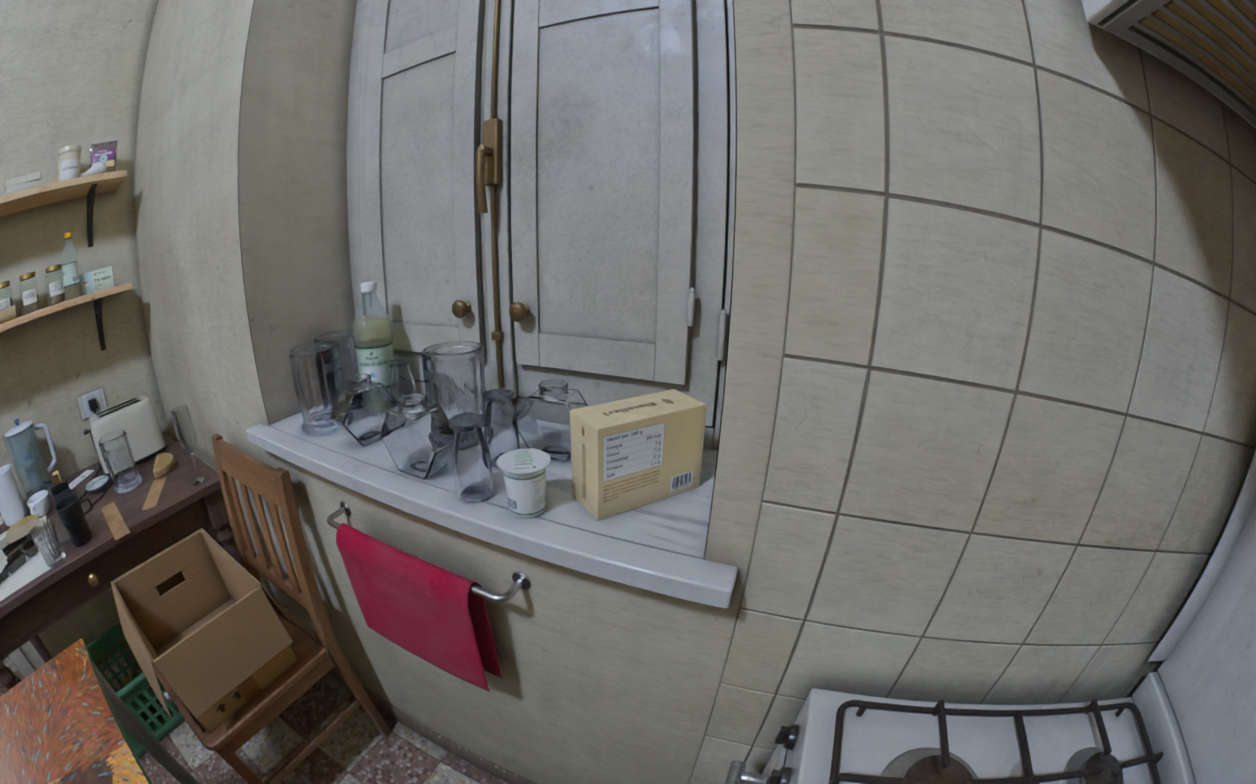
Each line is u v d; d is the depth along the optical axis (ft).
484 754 3.160
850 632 1.489
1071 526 1.024
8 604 1.107
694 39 1.813
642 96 1.982
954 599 1.282
